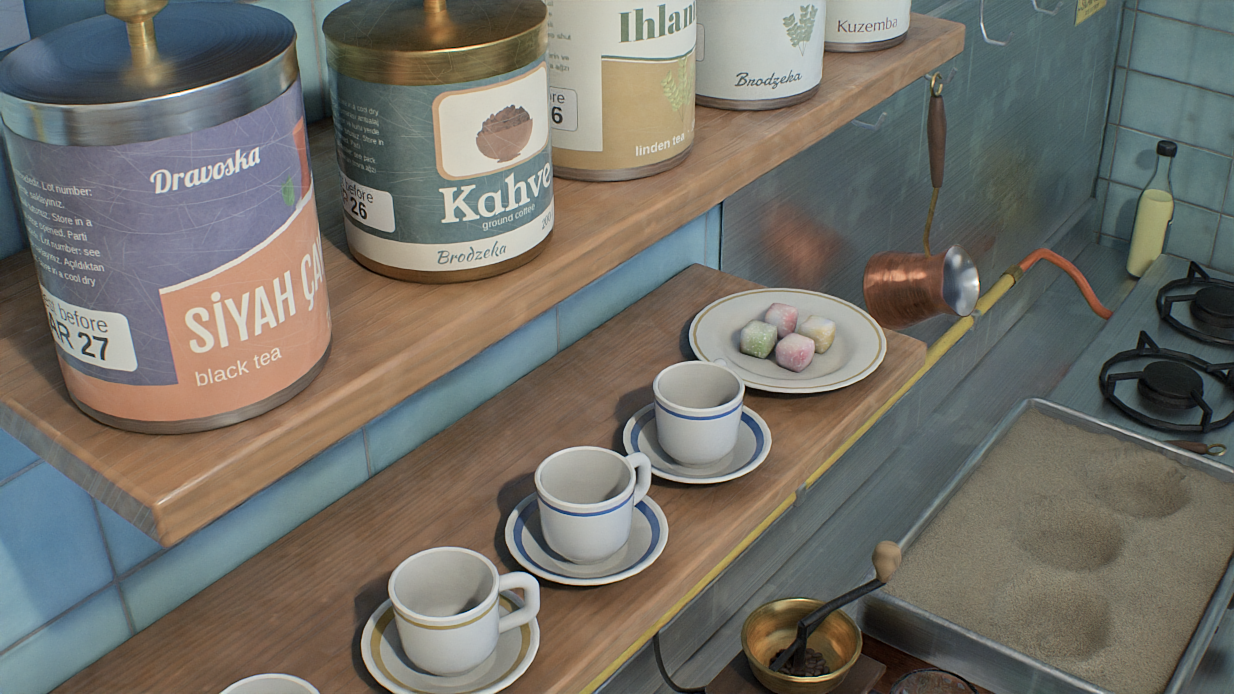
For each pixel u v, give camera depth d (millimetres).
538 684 716
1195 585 1229
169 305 447
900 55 824
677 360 1000
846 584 1449
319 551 813
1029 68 1681
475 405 954
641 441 890
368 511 848
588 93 634
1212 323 1764
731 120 729
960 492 1367
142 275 439
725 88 734
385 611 742
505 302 566
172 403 467
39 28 582
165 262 439
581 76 630
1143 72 2013
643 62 630
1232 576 1213
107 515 708
